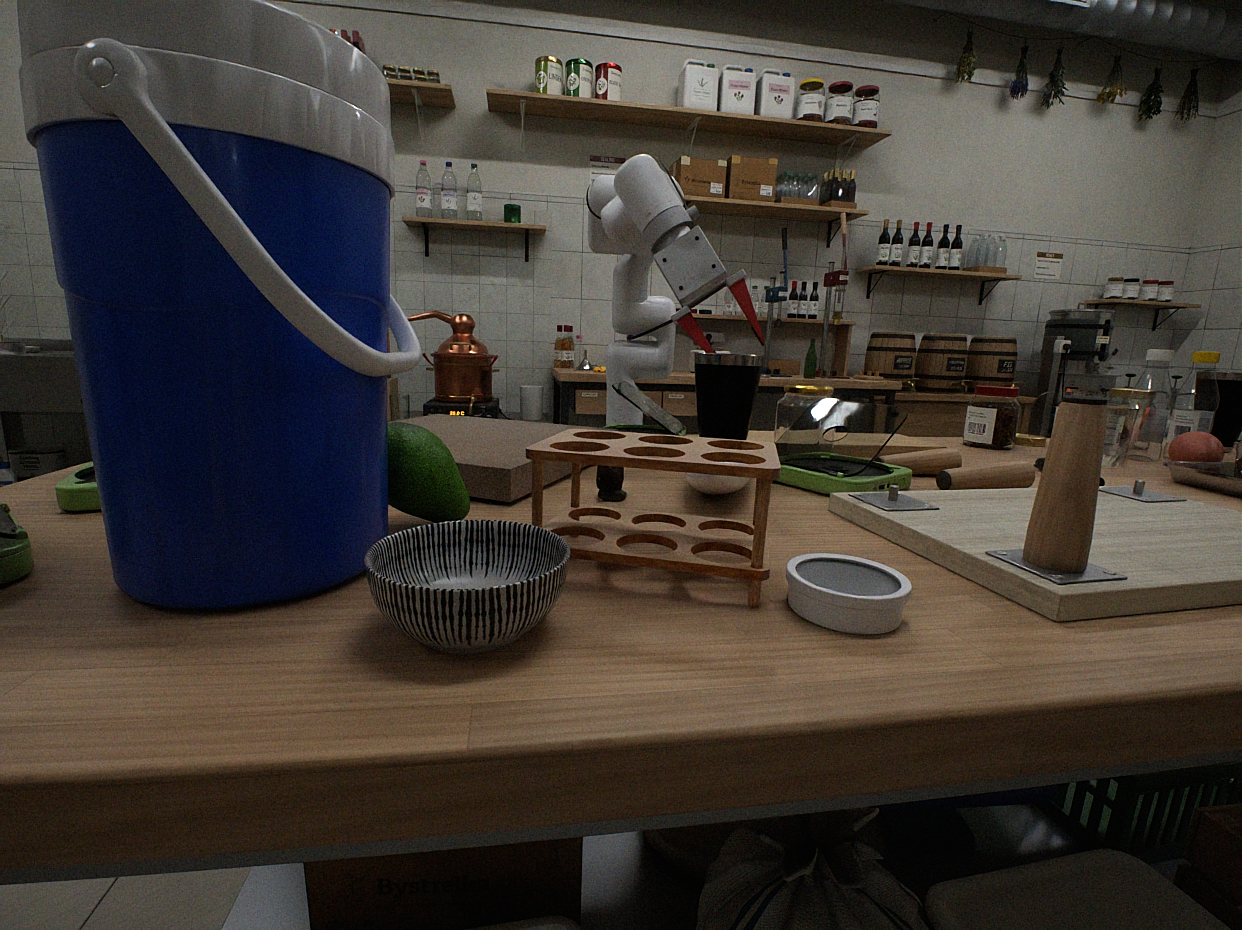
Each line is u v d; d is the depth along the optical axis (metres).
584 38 3.035
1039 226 3.659
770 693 0.261
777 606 0.350
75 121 0.254
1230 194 3.636
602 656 0.287
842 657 0.294
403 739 0.221
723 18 3.123
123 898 1.025
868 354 3.415
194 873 1.084
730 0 3.111
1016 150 3.535
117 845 0.203
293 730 0.224
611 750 0.227
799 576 0.339
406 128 2.985
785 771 0.243
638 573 0.394
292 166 0.284
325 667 0.268
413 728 0.228
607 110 2.972
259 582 0.315
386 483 0.392
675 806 0.237
